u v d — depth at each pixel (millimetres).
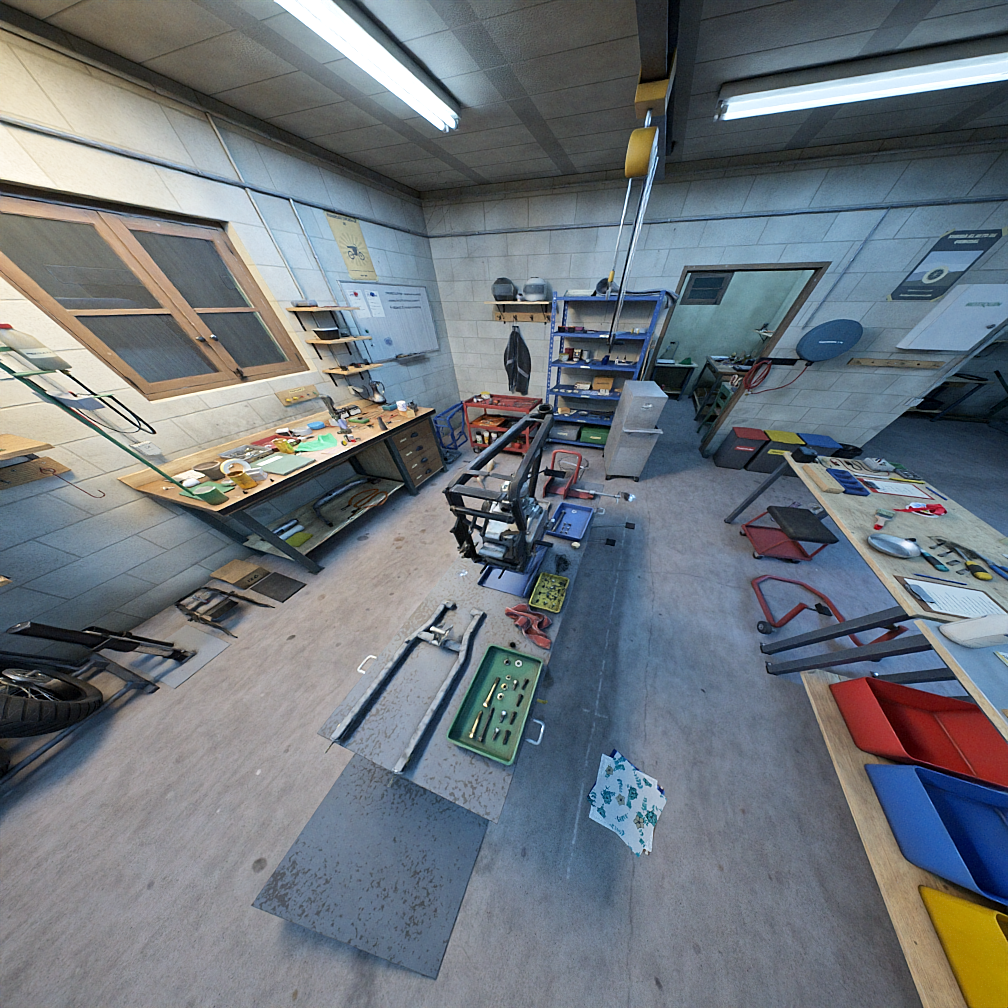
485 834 973
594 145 1668
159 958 789
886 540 1120
